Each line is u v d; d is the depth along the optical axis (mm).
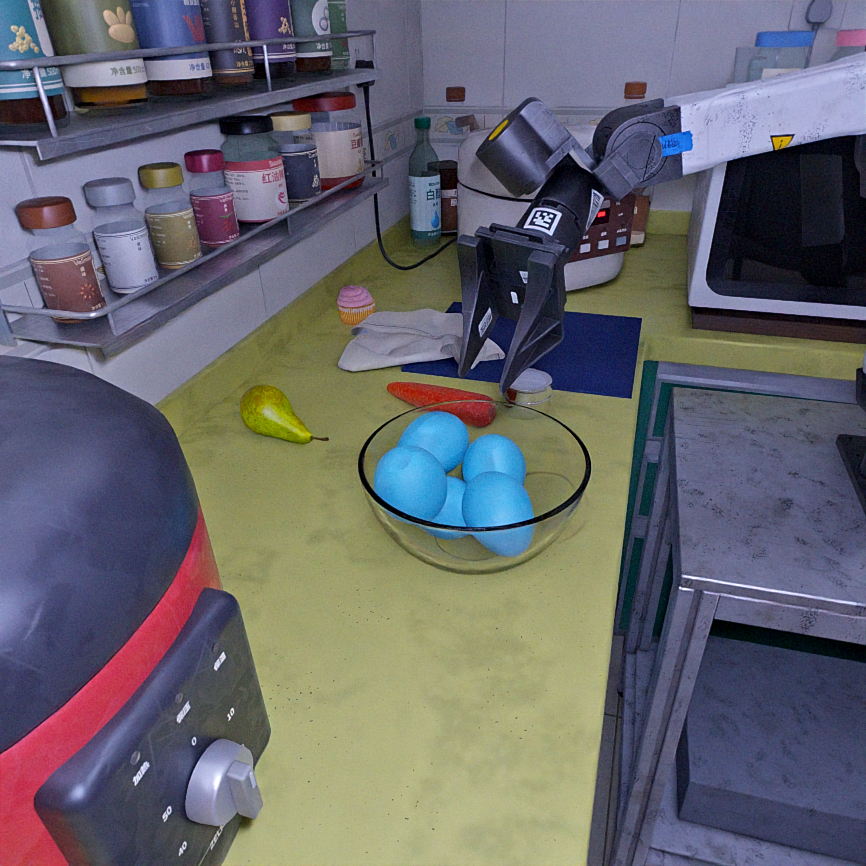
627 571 1299
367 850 401
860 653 1237
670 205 1443
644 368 1075
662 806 1013
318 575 599
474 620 550
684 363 1029
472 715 476
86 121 539
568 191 597
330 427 814
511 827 410
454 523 591
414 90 1424
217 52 696
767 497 778
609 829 1133
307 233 830
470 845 402
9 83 467
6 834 255
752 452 856
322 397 879
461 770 442
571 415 823
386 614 558
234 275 694
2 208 561
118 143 671
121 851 280
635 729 1122
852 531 724
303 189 874
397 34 1297
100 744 272
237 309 910
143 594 290
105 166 659
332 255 1162
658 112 552
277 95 724
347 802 426
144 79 573
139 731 282
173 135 744
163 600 311
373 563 610
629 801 894
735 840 969
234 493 706
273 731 469
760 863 942
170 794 308
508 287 599
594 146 615
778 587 658
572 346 981
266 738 395
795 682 1073
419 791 431
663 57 1309
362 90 1163
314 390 896
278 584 591
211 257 655
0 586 240
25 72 469
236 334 916
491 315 625
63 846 273
